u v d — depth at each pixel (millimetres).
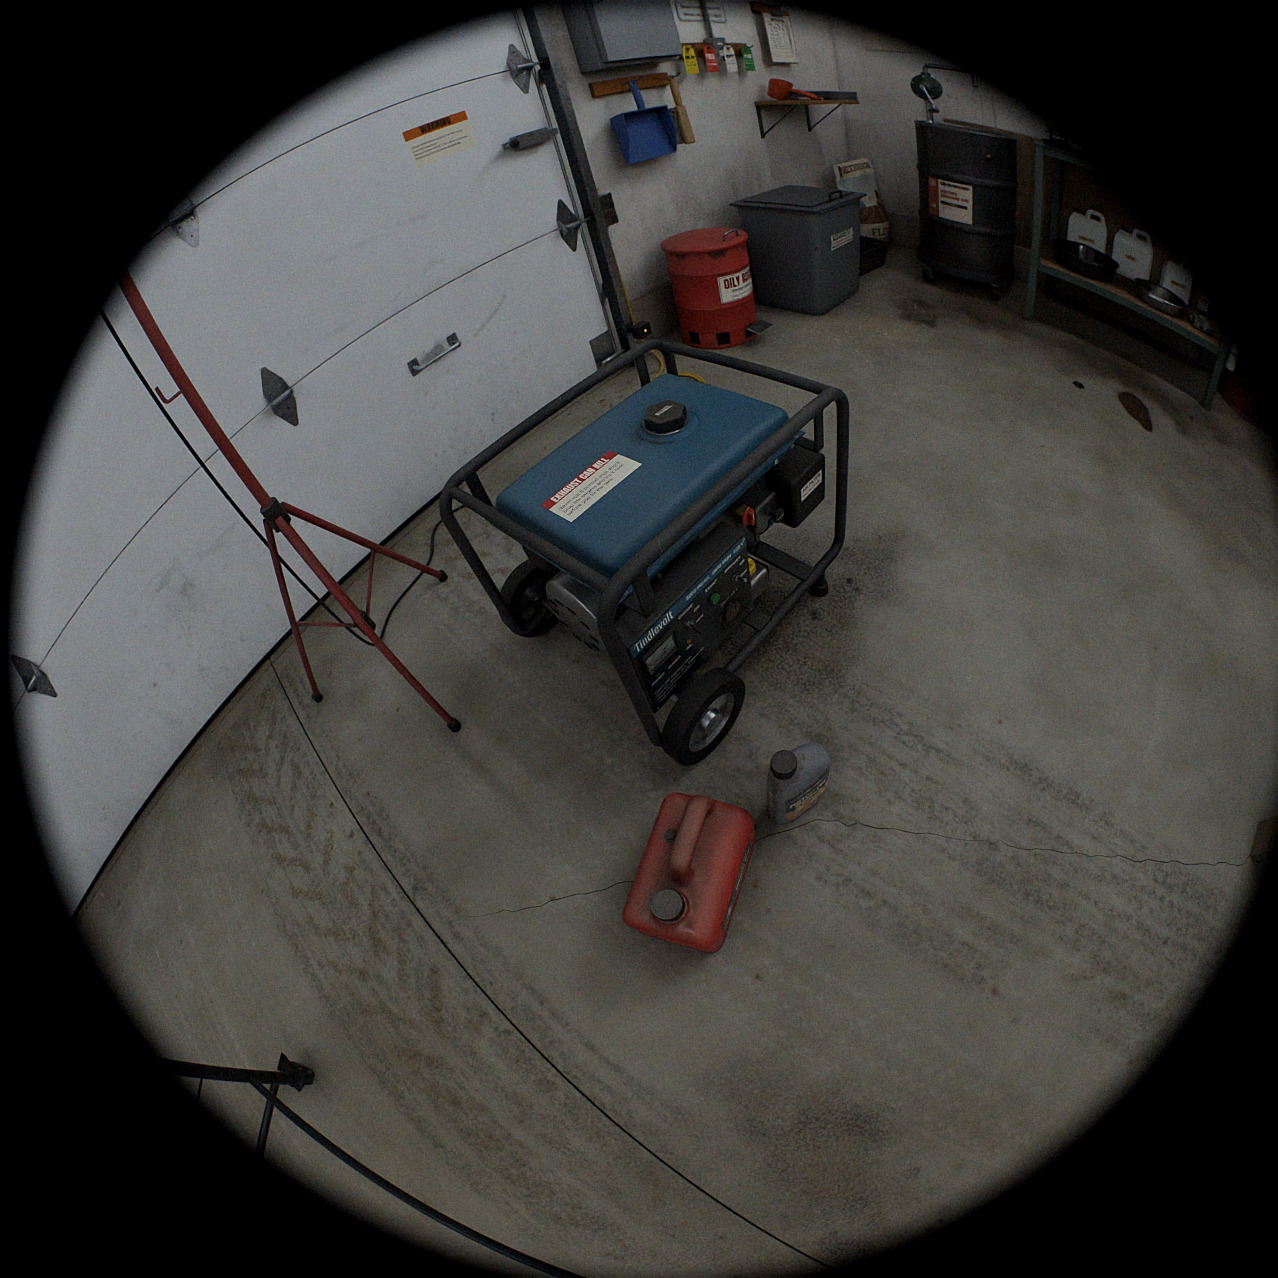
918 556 1228
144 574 1037
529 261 1453
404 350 1344
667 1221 570
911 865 868
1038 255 1550
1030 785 886
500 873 1000
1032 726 948
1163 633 966
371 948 940
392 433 1460
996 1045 644
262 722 1336
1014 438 1404
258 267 896
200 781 1264
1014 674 1017
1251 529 1037
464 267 1320
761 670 1145
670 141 1470
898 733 1009
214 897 1043
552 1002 845
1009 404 1498
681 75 1343
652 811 1022
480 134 1066
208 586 1216
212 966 931
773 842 947
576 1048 790
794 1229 525
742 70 1462
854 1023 737
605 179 1487
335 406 1280
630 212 1640
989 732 965
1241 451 1216
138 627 1072
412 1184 629
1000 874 814
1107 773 849
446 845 1050
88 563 880
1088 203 1464
